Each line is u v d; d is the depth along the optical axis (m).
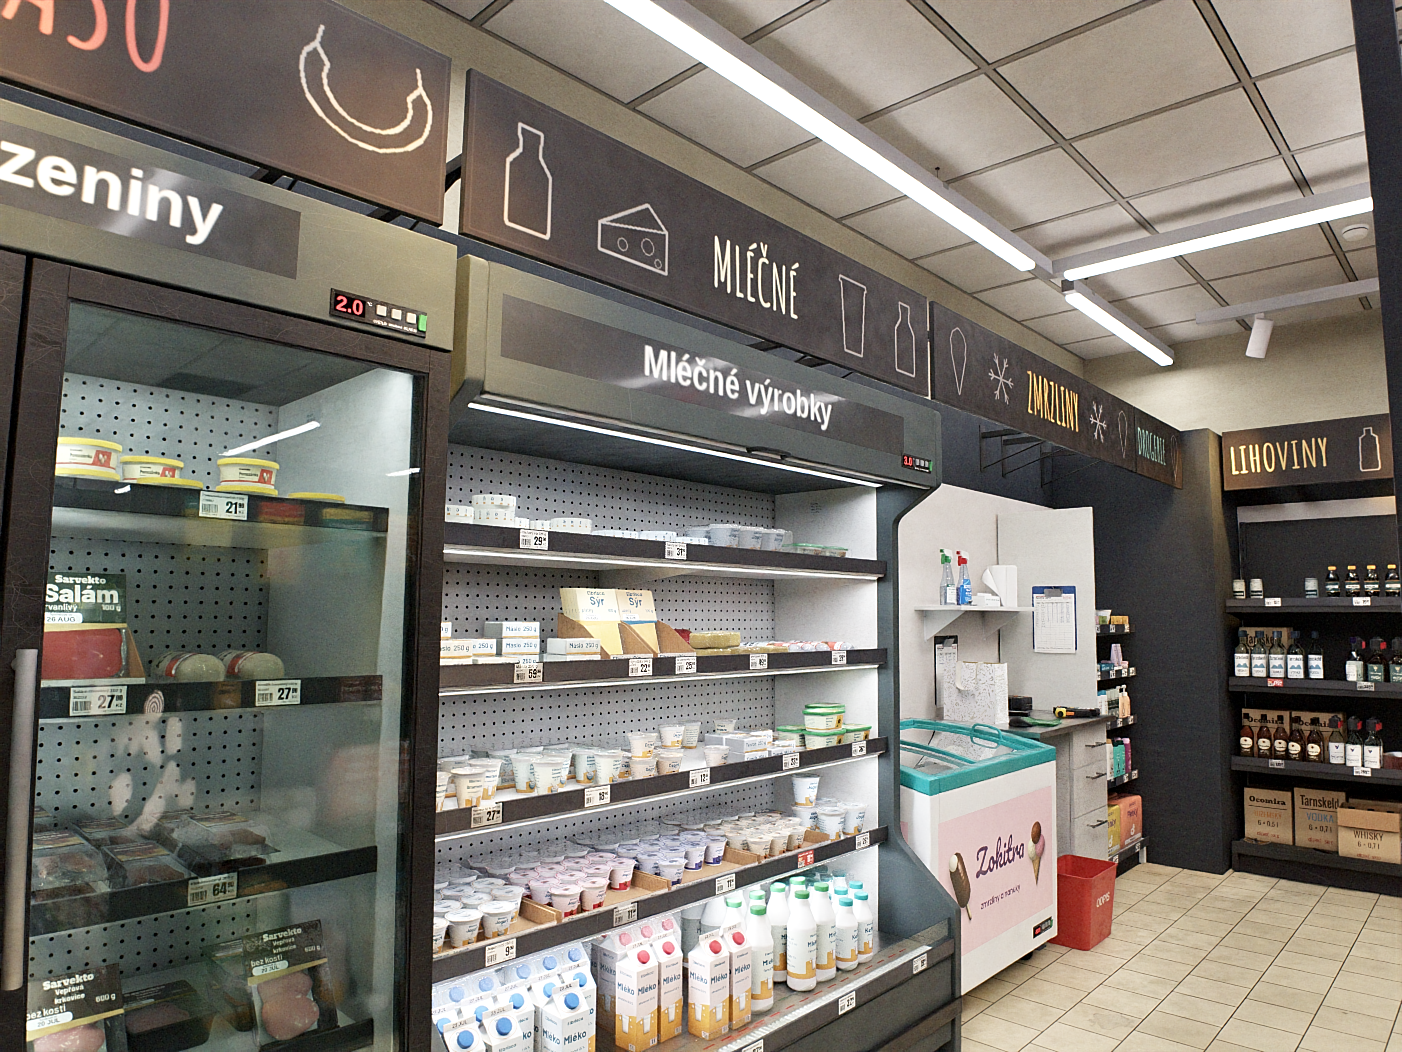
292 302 1.365
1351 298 4.259
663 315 3.066
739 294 2.212
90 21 1.215
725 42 2.456
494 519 1.873
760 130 3.129
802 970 2.340
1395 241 0.579
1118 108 2.939
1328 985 3.171
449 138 2.488
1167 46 2.599
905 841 2.807
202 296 1.287
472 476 2.325
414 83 1.588
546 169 1.797
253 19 1.383
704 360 2.046
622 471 2.703
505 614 2.374
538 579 2.458
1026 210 3.718
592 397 1.800
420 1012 1.446
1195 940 3.665
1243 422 5.202
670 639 2.342
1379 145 0.588
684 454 2.422
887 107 2.974
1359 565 4.706
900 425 2.651
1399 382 0.573
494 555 1.988
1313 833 4.588
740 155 3.305
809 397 2.330
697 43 2.388
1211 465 4.819
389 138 1.548
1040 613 4.591
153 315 1.224
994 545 4.781
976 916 3.012
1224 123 3.005
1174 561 4.883
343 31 1.493
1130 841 4.680
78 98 1.201
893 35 2.590
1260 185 3.437
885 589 2.886
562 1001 1.793
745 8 2.481
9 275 1.099
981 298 4.775
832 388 2.409
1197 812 4.703
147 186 1.222
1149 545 4.980
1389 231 0.581
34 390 1.114
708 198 2.149
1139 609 4.992
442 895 1.929
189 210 1.261
